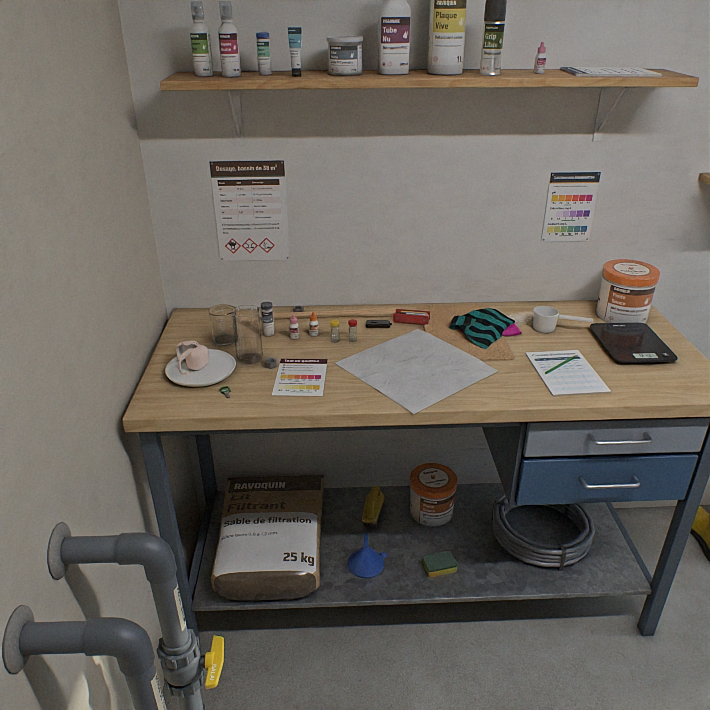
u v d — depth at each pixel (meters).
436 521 2.170
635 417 1.560
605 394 1.586
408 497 2.310
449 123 1.786
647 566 2.269
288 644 2.006
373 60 1.699
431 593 1.943
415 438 2.317
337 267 1.983
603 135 1.818
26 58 1.114
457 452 2.356
